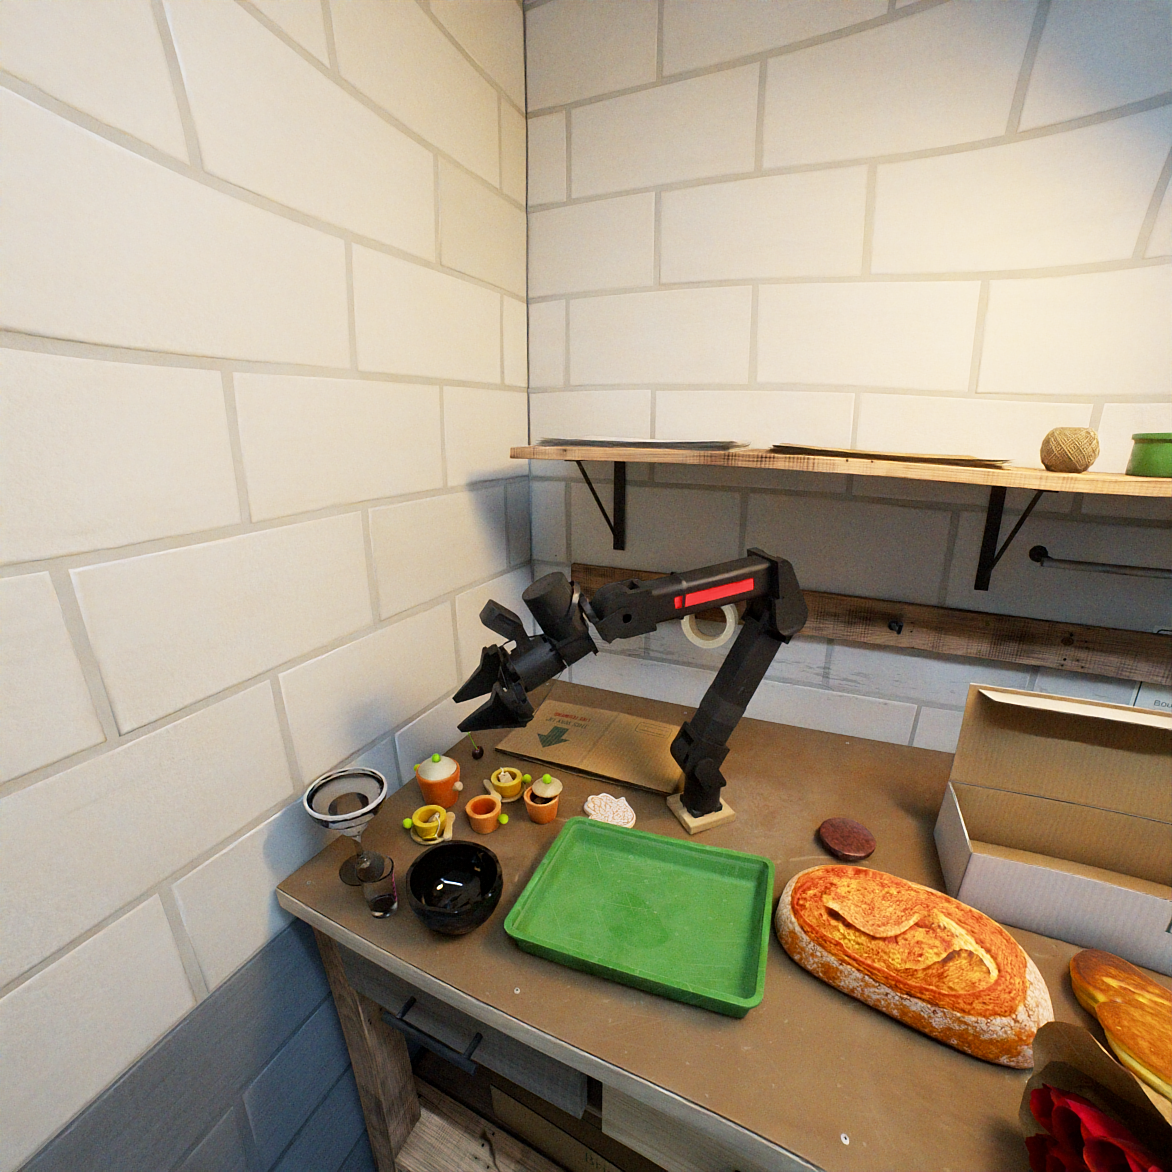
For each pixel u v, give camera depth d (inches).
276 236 23.44
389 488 33.27
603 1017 20.97
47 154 16.40
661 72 35.40
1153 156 27.06
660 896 27.38
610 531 47.13
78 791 18.95
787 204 34.69
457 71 32.40
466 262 36.48
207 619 23.15
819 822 32.93
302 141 23.78
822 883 23.89
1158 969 22.37
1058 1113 14.55
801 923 22.81
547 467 47.94
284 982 28.63
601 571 47.57
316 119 24.26
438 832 31.14
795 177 33.99
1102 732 26.54
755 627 30.64
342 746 31.80
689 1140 19.70
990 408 33.11
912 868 28.60
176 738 22.23
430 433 36.09
